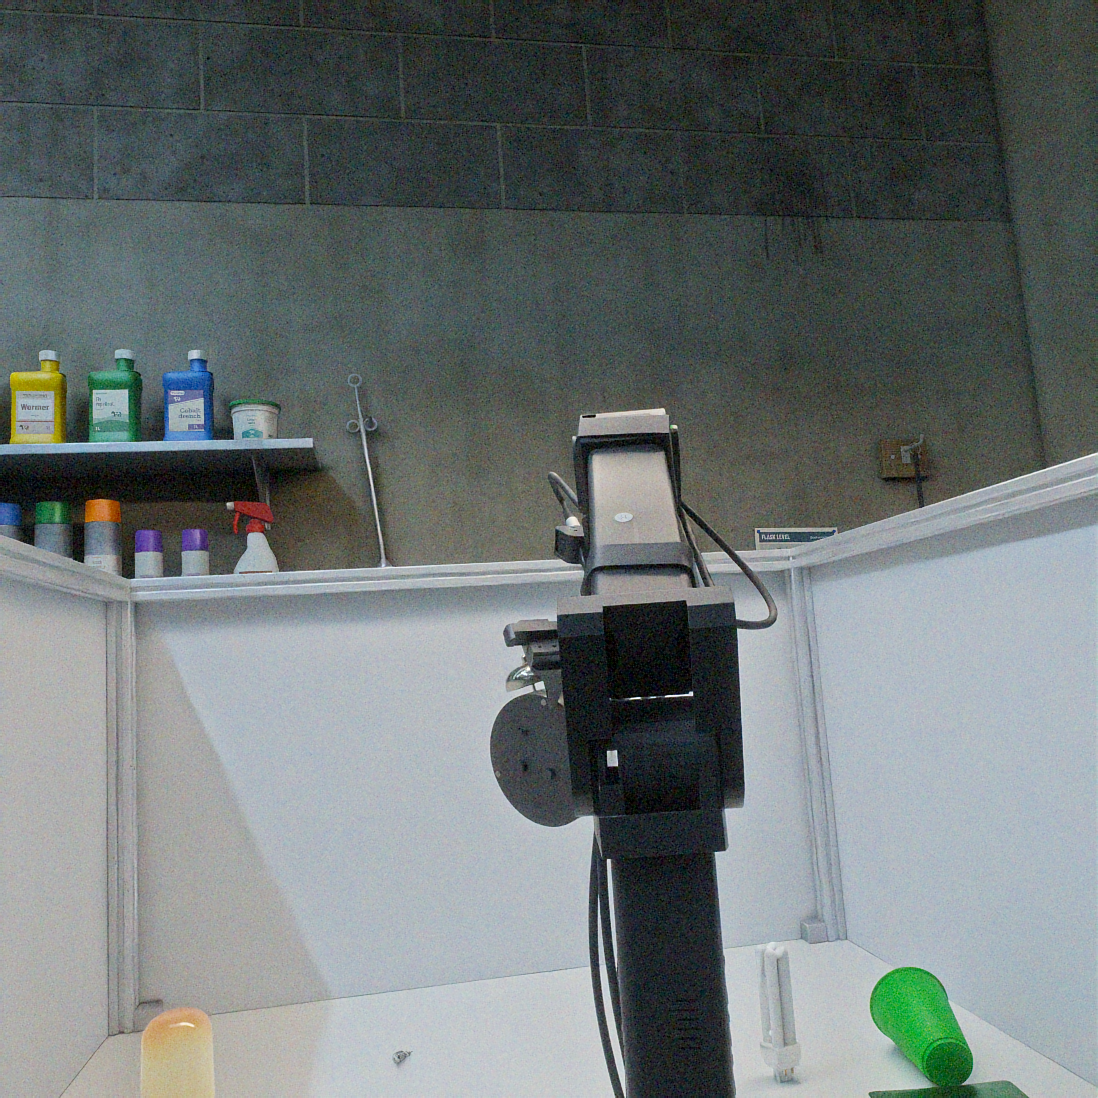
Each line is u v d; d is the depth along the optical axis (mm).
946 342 2282
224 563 1909
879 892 1229
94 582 1096
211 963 1201
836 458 2187
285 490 1951
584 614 428
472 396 2051
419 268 2069
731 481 2132
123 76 2008
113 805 1179
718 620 422
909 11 2395
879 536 1135
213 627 1258
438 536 1995
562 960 1279
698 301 2179
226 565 1909
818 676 1370
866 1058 944
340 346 2014
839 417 2203
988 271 2332
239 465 1877
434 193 2098
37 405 1760
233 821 1229
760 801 1360
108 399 1782
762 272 2219
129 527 1886
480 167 2126
